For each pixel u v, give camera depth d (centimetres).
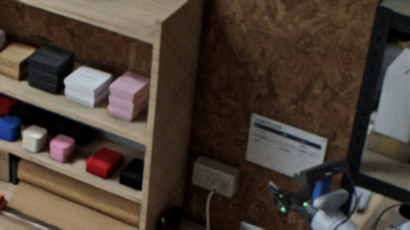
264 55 268.4
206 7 270.0
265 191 291.3
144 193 282.9
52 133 309.8
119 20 261.1
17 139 308.6
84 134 305.7
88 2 267.9
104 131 309.3
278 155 281.9
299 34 259.7
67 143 298.7
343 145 269.9
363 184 252.6
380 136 254.5
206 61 278.9
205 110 287.6
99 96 283.6
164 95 268.1
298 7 255.8
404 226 221.6
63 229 306.3
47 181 309.1
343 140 269.1
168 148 283.4
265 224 297.4
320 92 265.3
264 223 297.4
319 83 264.1
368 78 236.6
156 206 291.0
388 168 252.9
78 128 307.8
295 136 275.8
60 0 268.3
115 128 276.8
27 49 294.8
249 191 294.3
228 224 304.6
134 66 292.5
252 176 291.0
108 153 298.3
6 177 321.4
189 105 285.5
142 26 259.1
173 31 258.6
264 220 296.8
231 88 279.3
